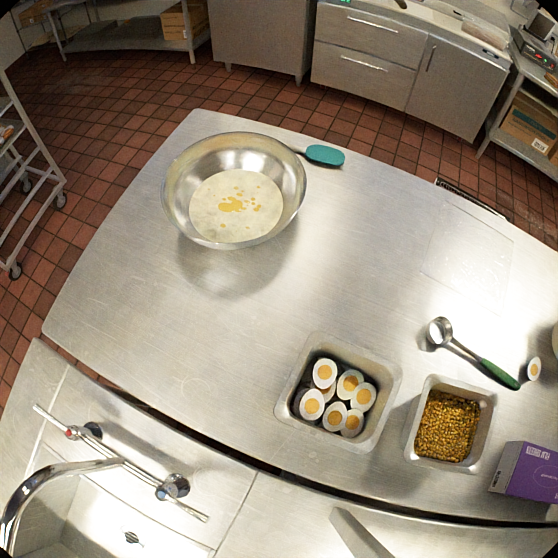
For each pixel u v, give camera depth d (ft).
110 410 1.957
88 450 1.832
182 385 2.048
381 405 1.750
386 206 2.597
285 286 2.320
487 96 5.194
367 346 2.164
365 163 2.773
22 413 1.880
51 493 1.970
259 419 1.978
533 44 4.526
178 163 2.367
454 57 4.843
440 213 2.592
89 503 2.363
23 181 5.997
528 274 2.392
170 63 8.254
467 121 6.020
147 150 6.725
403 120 7.250
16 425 1.835
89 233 5.894
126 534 2.269
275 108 7.246
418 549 1.582
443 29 4.519
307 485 3.701
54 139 7.093
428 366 2.107
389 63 5.728
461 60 4.816
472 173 6.675
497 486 1.639
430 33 4.694
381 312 2.255
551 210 6.432
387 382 1.813
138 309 2.238
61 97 7.940
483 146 6.471
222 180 2.588
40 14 7.488
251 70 7.954
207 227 2.418
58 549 1.954
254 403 2.017
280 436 1.938
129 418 1.945
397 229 2.515
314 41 5.953
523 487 1.507
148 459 1.845
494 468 1.786
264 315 2.239
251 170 2.626
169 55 8.490
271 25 5.872
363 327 2.214
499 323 2.221
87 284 2.303
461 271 2.387
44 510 1.862
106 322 2.194
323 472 1.846
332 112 7.234
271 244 2.443
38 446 1.794
